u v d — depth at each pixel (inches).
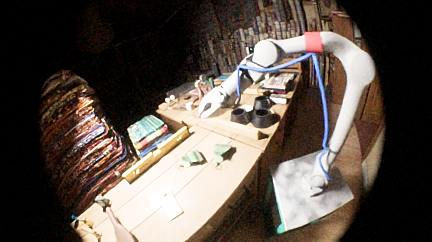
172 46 248.05
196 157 19.50
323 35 5.18
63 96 18.43
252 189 25.73
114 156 34.11
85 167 25.54
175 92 107.55
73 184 21.20
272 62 9.58
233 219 23.25
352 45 3.86
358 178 22.32
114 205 14.12
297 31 75.18
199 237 12.52
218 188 14.84
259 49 9.65
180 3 141.39
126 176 18.02
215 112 15.62
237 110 30.61
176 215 12.22
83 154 25.63
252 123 26.71
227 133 26.92
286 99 30.15
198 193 14.84
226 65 144.97
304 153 47.11
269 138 21.88
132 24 157.17
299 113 72.89
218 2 120.66
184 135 26.67
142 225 11.21
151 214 12.79
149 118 53.85
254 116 25.70
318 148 45.49
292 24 72.57
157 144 43.30
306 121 64.09
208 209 12.53
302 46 7.06
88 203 25.47
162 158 22.91
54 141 16.74
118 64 221.84
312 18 63.77
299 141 54.12
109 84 212.32
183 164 20.08
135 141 38.79
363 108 38.78
